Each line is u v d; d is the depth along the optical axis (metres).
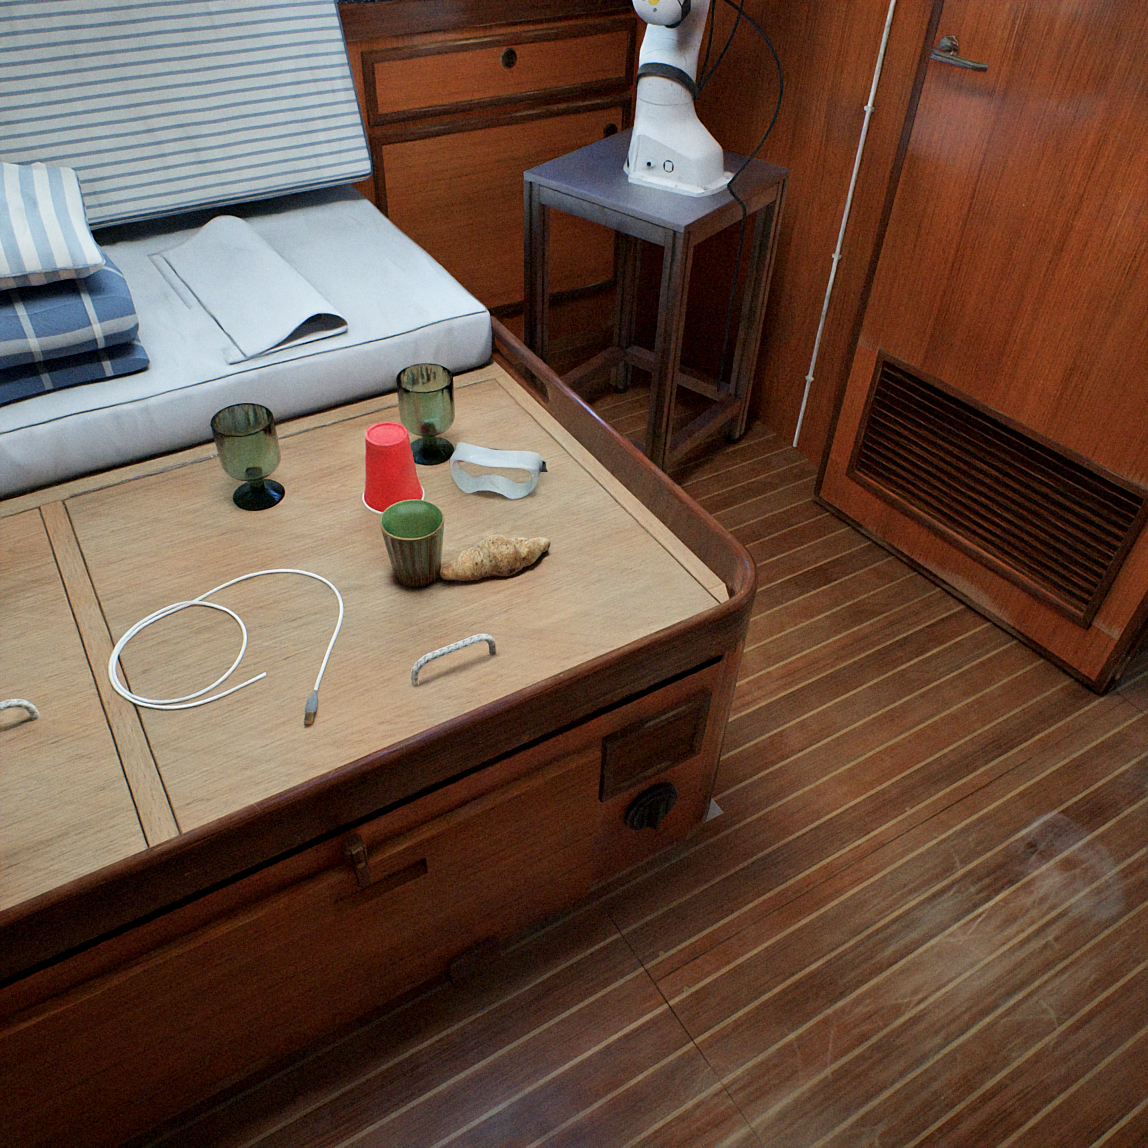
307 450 1.610
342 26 2.026
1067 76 1.480
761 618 2.003
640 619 1.340
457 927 1.338
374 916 1.211
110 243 1.885
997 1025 1.403
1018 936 1.504
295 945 1.158
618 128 2.511
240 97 1.853
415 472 1.491
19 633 1.291
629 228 1.885
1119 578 1.733
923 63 1.653
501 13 2.179
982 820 1.657
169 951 1.054
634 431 2.492
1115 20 1.400
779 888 1.554
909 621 2.008
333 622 1.320
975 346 1.784
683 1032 1.384
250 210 2.015
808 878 1.568
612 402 2.590
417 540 1.302
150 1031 1.109
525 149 2.411
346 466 1.581
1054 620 1.876
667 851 1.598
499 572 1.383
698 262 2.544
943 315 1.813
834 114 1.998
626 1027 1.387
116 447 1.532
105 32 1.721
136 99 1.770
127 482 1.539
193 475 1.553
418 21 2.098
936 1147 1.283
